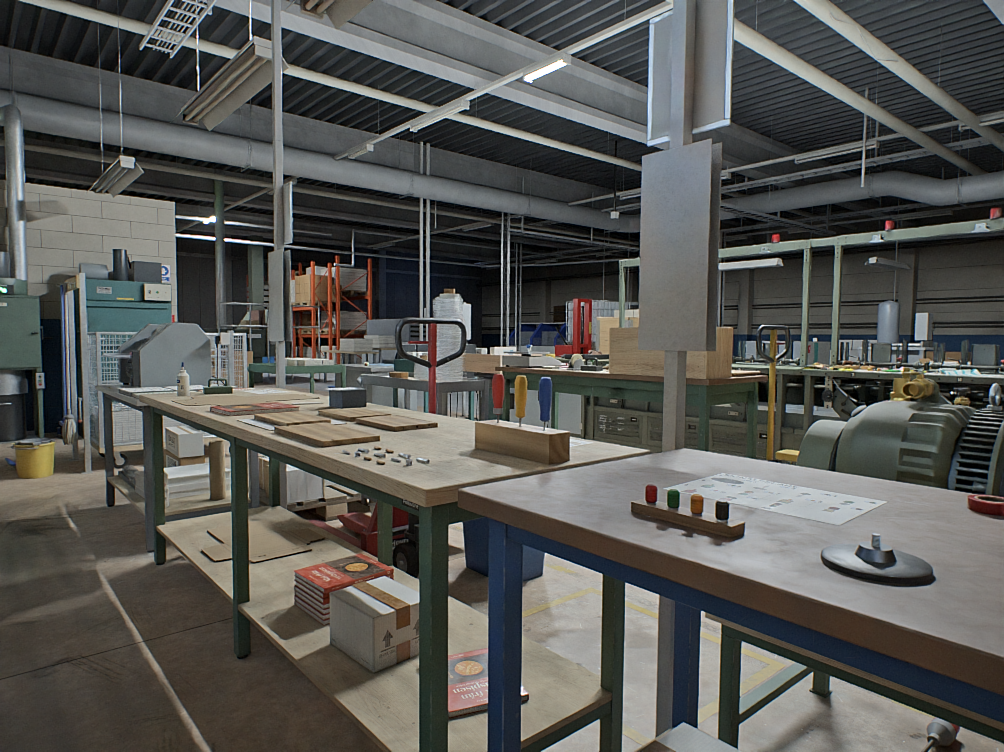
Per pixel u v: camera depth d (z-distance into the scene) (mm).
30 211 7181
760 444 5367
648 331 1670
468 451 1639
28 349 6707
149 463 3323
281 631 2032
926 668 595
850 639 645
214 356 4081
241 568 2236
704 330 1545
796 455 3632
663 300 1631
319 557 2714
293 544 2853
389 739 1491
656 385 4006
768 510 1017
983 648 567
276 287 3580
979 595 685
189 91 10204
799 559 793
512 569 1130
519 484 1186
